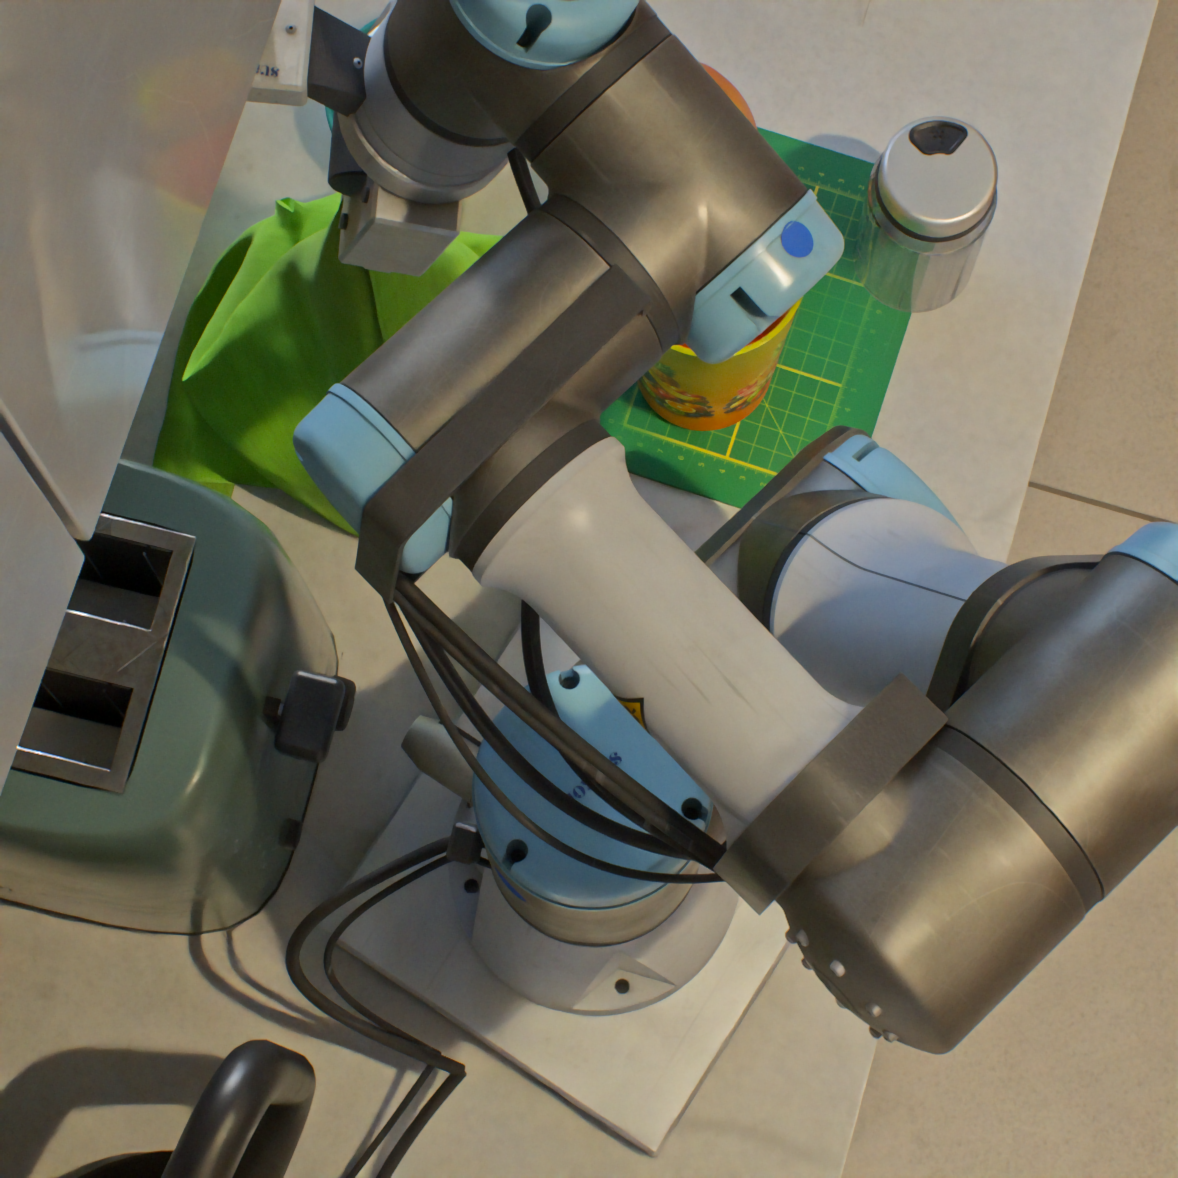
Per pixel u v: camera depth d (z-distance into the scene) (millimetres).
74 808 1083
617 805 951
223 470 1313
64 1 616
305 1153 1236
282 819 1208
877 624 995
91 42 642
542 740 1054
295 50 961
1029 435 1315
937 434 1316
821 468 1100
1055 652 870
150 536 1109
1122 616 868
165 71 708
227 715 1096
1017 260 1337
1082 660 864
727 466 1310
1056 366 1324
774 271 898
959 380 1323
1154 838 870
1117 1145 2126
